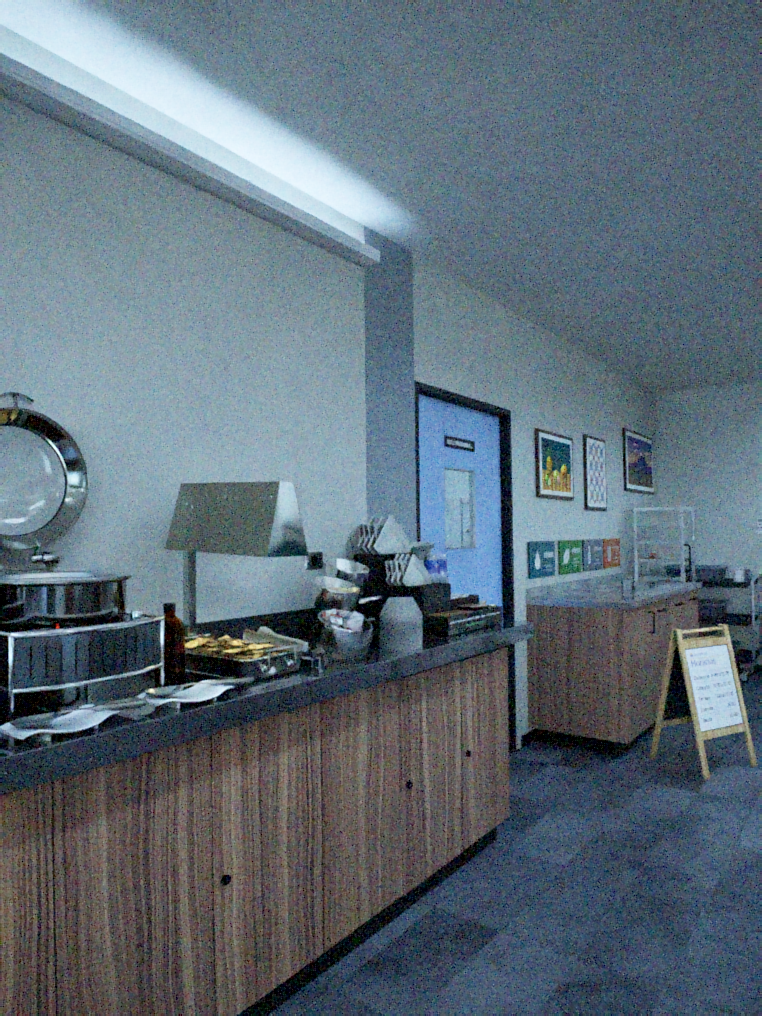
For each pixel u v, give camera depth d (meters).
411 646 2.282
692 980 1.943
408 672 2.177
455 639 2.485
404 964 2.054
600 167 2.589
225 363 2.403
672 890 2.454
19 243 1.829
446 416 3.701
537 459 4.465
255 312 2.525
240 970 1.698
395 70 2.029
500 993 1.912
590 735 4.025
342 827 2.032
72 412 1.942
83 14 1.772
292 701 1.756
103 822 1.419
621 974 1.983
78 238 1.968
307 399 2.739
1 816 1.254
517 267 3.582
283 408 2.628
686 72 2.035
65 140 1.941
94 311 2.005
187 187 2.289
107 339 2.037
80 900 1.370
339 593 2.275
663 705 3.845
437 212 2.955
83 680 1.434
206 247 2.349
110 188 2.055
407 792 2.307
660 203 2.877
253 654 1.874
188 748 1.600
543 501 4.565
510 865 2.677
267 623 2.499
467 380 3.789
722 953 2.066
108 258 2.045
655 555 5.962
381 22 1.830
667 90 2.123
